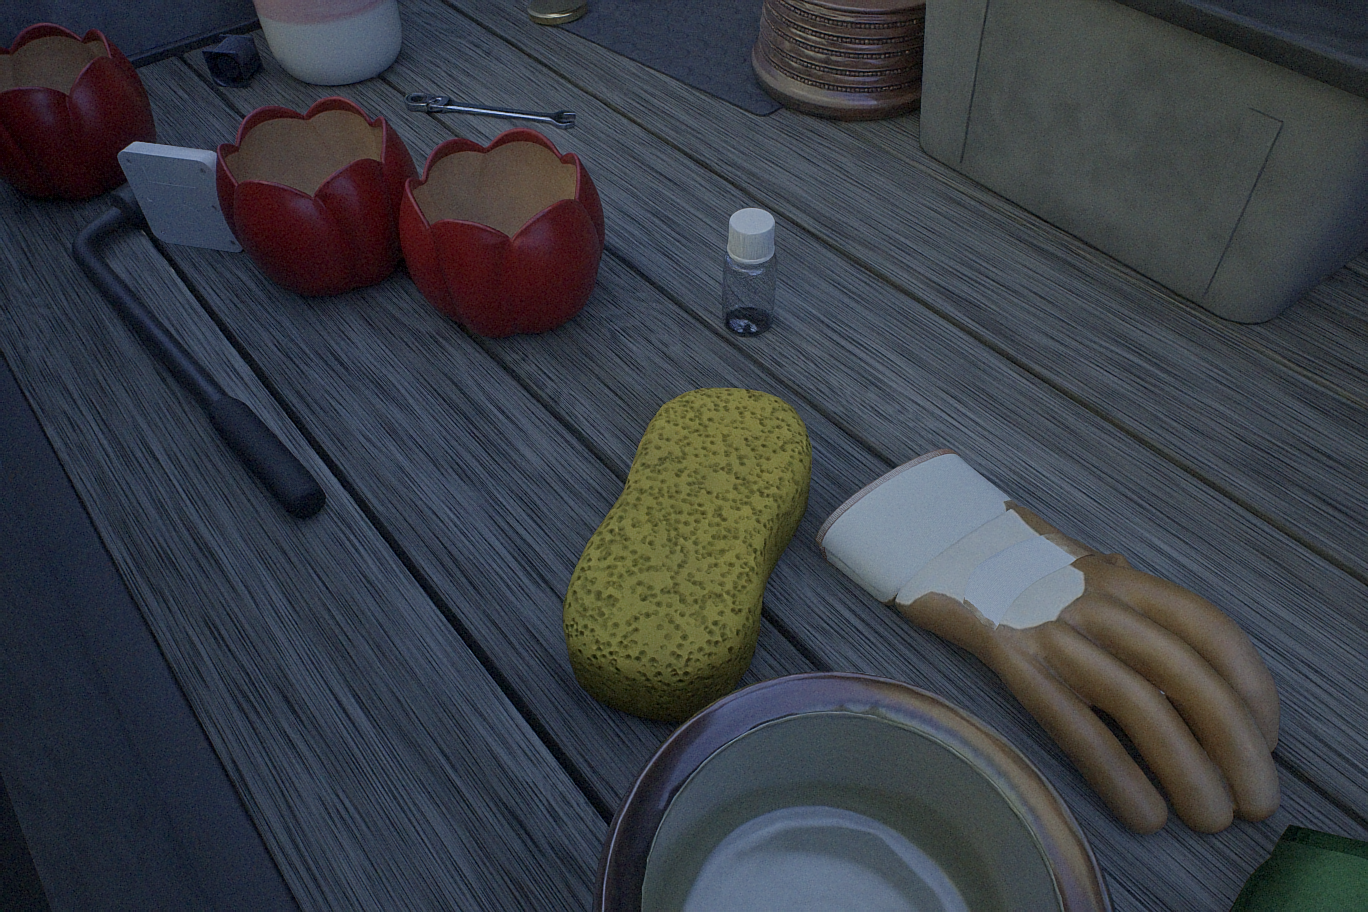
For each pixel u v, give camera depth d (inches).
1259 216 26.07
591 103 38.19
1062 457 25.40
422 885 18.53
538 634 22.16
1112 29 26.60
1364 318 28.80
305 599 22.93
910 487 22.85
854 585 22.87
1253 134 24.90
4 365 28.53
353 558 23.69
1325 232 25.62
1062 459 25.36
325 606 22.78
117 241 32.67
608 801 19.55
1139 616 19.36
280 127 30.49
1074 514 24.15
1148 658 18.95
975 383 27.31
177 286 30.97
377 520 24.94
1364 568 22.90
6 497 23.54
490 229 25.48
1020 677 19.54
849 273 30.72
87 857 12.97
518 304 26.90
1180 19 24.34
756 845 18.55
